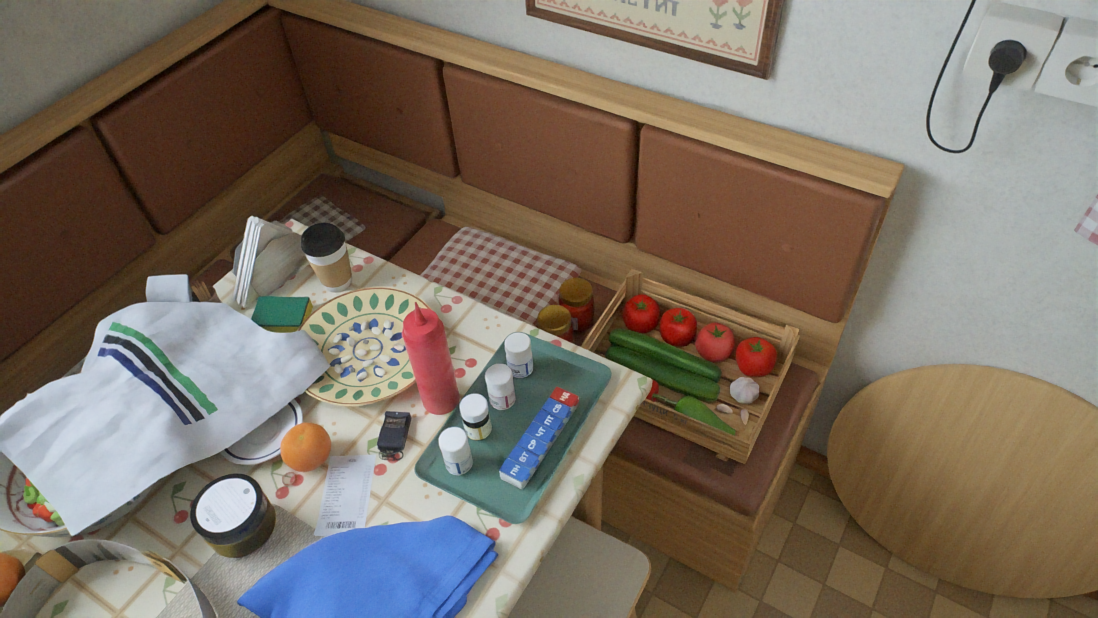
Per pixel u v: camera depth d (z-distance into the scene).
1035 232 1.167
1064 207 1.119
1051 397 1.328
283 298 1.222
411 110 1.624
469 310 1.218
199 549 0.983
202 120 1.609
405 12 1.555
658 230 1.474
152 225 1.624
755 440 1.363
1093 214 1.048
